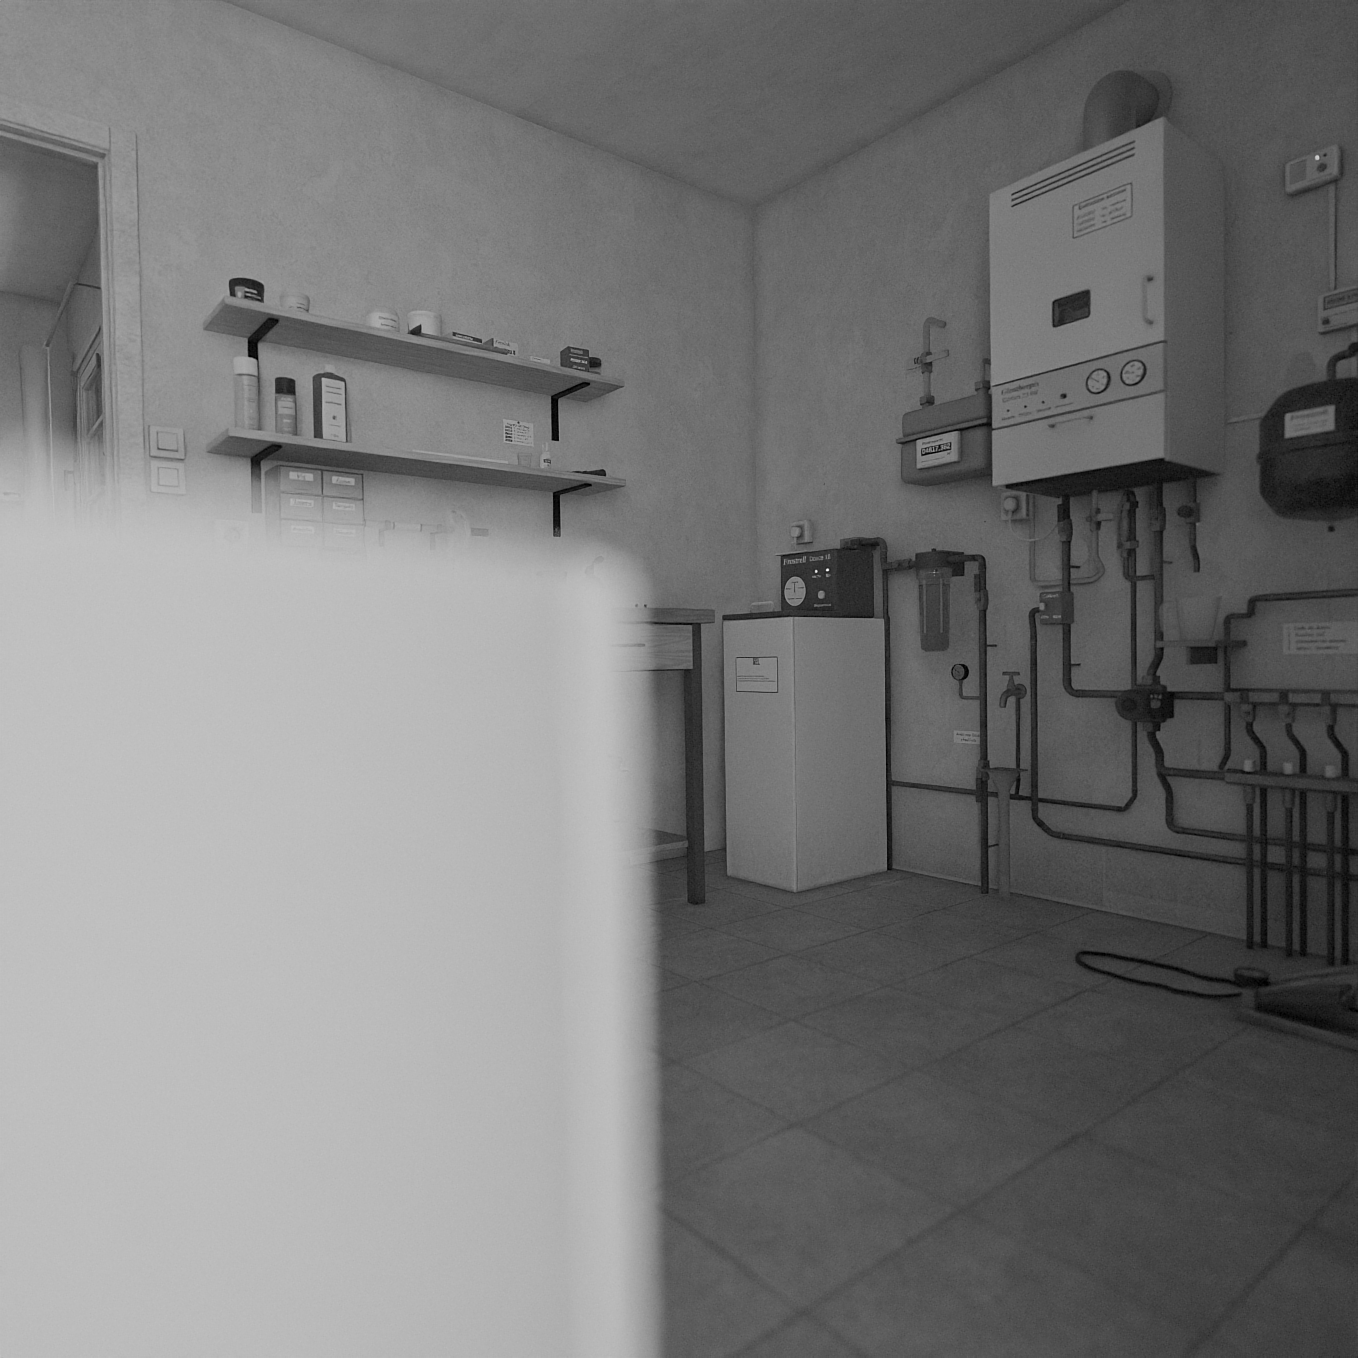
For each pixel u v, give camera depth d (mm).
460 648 217
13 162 3285
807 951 2352
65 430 4354
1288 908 2247
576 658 257
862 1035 1826
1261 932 2321
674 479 3477
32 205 3591
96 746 145
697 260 3539
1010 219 2467
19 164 3298
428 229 2869
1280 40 2281
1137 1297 1073
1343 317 2172
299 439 2412
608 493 3292
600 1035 264
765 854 3030
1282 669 2313
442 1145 211
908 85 2922
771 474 3669
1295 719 2293
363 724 192
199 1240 160
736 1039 1818
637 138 3195
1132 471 2330
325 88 2673
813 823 2982
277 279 2595
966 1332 1022
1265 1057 1699
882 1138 1435
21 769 136
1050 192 2379
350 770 189
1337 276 2203
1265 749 2306
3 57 2208
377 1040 195
